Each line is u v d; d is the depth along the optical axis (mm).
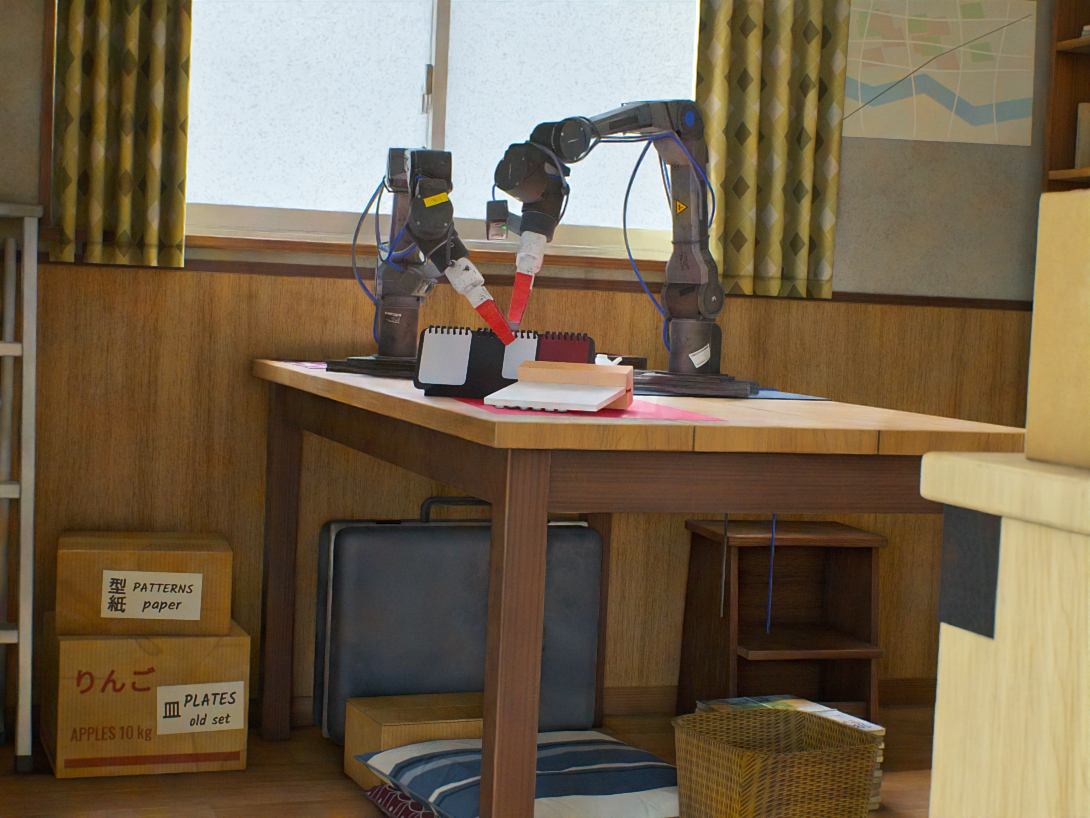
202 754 3249
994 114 4045
